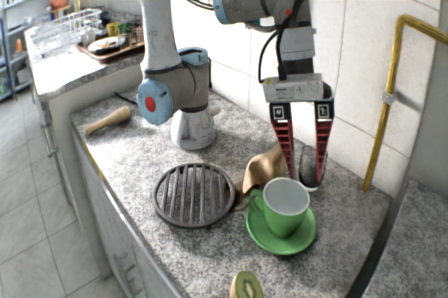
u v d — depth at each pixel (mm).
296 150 730
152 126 823
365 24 517
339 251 469
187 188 615
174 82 570
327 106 408
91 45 1135
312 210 558
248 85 872
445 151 434
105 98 1001
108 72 974
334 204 568
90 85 936
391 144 548
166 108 558
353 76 585
